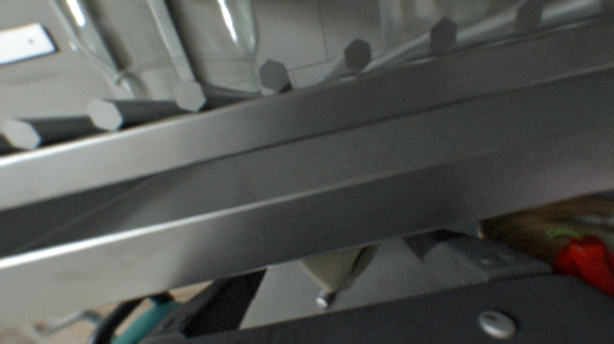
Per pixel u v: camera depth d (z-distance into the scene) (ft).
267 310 1.464
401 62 0.216
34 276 0.197
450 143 0.435
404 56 0.202
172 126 0.170
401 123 0.734
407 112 0.182
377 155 0.465
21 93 1.253
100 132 0.218
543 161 0.195
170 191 0.561
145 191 0.622
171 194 0.533
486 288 0.165
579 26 0.168
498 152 0.188
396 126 0.705
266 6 1.173
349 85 0.169
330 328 0.165
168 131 0.171
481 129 0.477
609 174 0.207
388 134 0.625
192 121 0.170
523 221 1.450
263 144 0.181
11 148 0.197
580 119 0.402
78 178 0.179
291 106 0.171
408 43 0.190
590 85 0.647
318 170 0.458
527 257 0.204
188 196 0.487
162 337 0.227
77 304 0.214
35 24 1.139
